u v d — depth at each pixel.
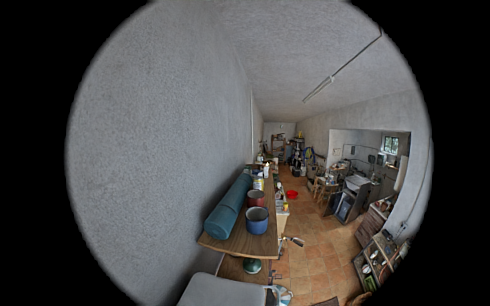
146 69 0.109
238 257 0.474
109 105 0.058
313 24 0.250
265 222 0.327
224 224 0.297
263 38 0.511
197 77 0.298
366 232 0.877
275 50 0.656
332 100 1.704
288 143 6.678
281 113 3.817
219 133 0.536
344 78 0.798
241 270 0.385
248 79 1.297
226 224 0.303
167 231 0.187
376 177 1.659
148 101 0.145
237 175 0.883
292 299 0.469
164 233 0.175
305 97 1.871
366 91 0.807
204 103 0.376
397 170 0.858
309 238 1.570
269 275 0.536
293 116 4.308
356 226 1.358
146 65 0.103
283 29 0.383
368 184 1.348
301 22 0.270
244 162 1.170
